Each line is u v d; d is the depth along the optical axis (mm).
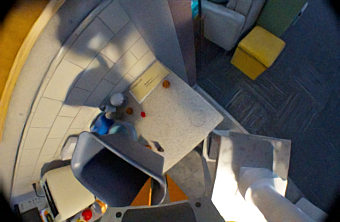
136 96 445
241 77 1184
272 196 170
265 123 1015
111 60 316
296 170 793
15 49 105
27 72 150
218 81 1254
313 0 964
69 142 357
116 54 313
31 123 214
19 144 204
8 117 153
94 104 391
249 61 932
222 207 297
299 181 751
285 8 575
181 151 358
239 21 720
